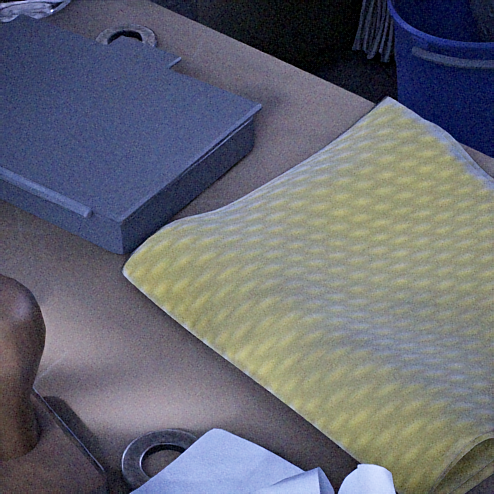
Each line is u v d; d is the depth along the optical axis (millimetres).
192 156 453
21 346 332
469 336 403
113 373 405
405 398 372
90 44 508
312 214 437
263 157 481
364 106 503
